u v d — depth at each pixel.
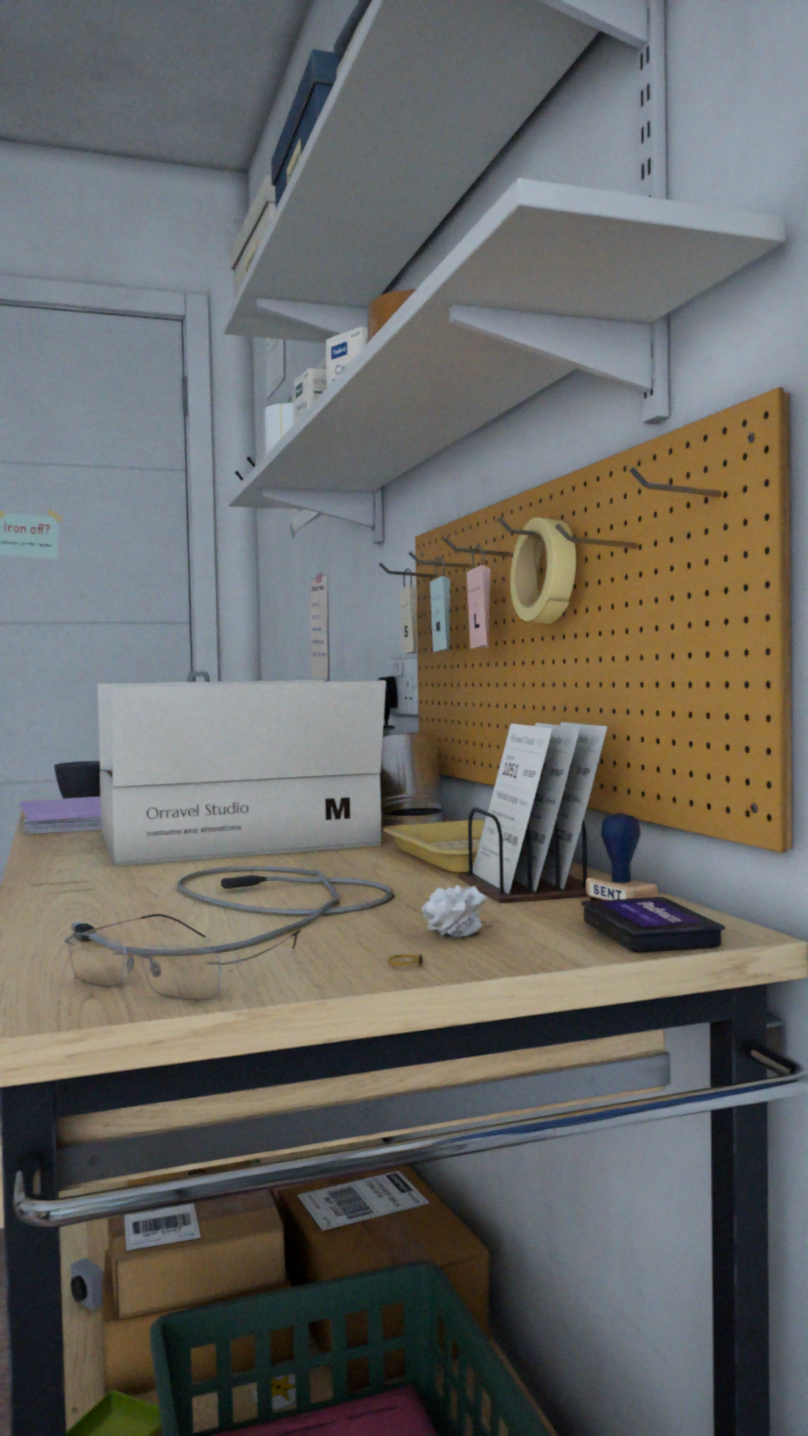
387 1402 1.094
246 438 2.760
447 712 1.402
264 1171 0.567
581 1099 0.760
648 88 0.904
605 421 1.019
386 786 1.338
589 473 1.013
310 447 1.368
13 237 2.563
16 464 2.582
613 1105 0.641
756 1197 0.756
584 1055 0.760
